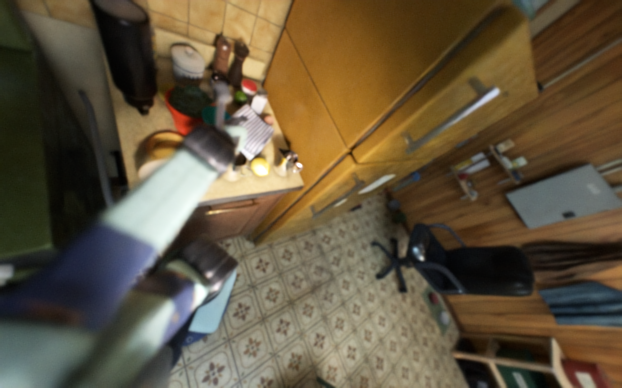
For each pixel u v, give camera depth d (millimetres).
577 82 1495
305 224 1368
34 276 146
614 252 1438
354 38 557
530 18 650
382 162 749
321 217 1369
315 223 1531
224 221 954
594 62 1427
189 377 1036
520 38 352
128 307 246
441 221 2382
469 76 403
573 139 1554
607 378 1517
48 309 140
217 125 355
